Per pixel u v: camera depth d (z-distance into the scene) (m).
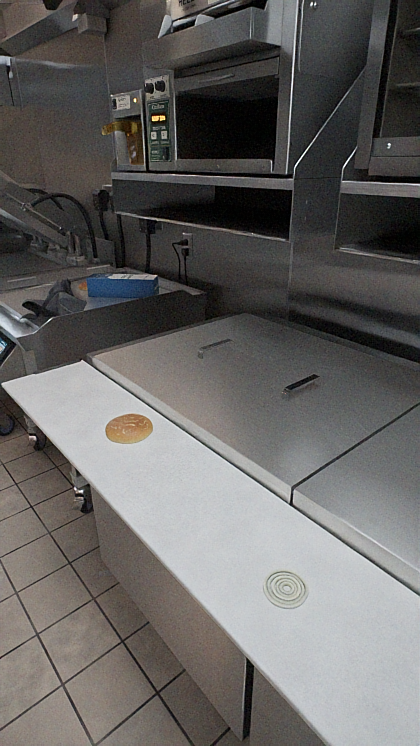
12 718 1.267
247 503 0.760
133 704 1.299
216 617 0.572
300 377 1.120
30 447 2.457
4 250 3.087
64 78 2.531
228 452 0.862
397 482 0.756
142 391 1.073
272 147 1.322
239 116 1.374
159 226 2.217
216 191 1.835
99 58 2.216
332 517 0.692
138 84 2.039
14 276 2.233
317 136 0.972
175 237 2.149
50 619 1.539
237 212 1.545
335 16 0.943
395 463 0.803
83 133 2.541
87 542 1.848
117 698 1.313
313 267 1.577
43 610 1.570
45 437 2.458
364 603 0.589
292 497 0.763
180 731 1.237
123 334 1.776
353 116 1.027
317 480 0.762
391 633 0.551
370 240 1.013
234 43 0.905
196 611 1.082
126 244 2.521
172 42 1.037
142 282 1.910
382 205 1.004
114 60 2.126
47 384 1.163
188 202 1.776
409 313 1.353
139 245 2.418
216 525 0.714
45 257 2.895
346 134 1.031
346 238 0.956
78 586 1.658
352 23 0.981
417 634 0.550
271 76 0.979
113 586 1.658
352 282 1.474
